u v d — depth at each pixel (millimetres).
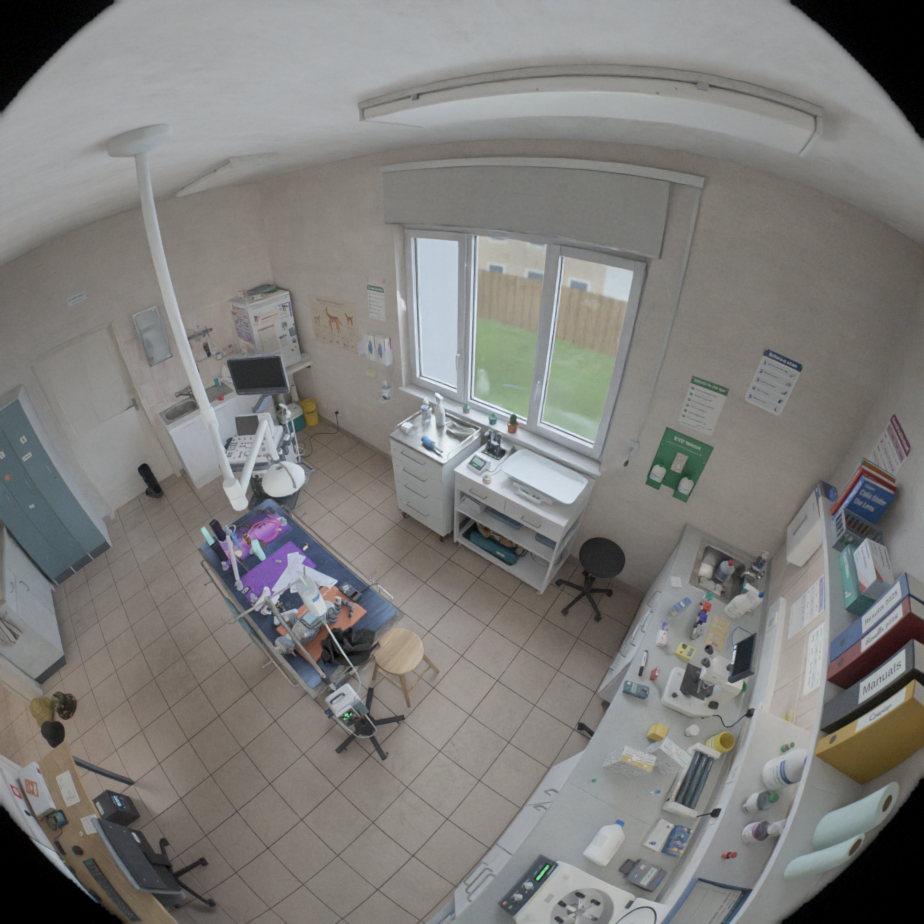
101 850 598
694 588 1779
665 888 672
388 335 3081
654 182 1318
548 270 2044
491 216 1924
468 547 3076
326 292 3320
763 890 221
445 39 447
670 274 1549
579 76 544
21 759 1032
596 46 412
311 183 2689
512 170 1692
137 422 3280
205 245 3030
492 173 1766
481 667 2344
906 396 818
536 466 2571
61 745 973
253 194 3144
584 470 2456
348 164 2358
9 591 1544
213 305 3395
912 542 607
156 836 1154
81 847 526
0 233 669
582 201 1578
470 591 2825
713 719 1223
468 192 1918
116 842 654
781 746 682
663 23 262
